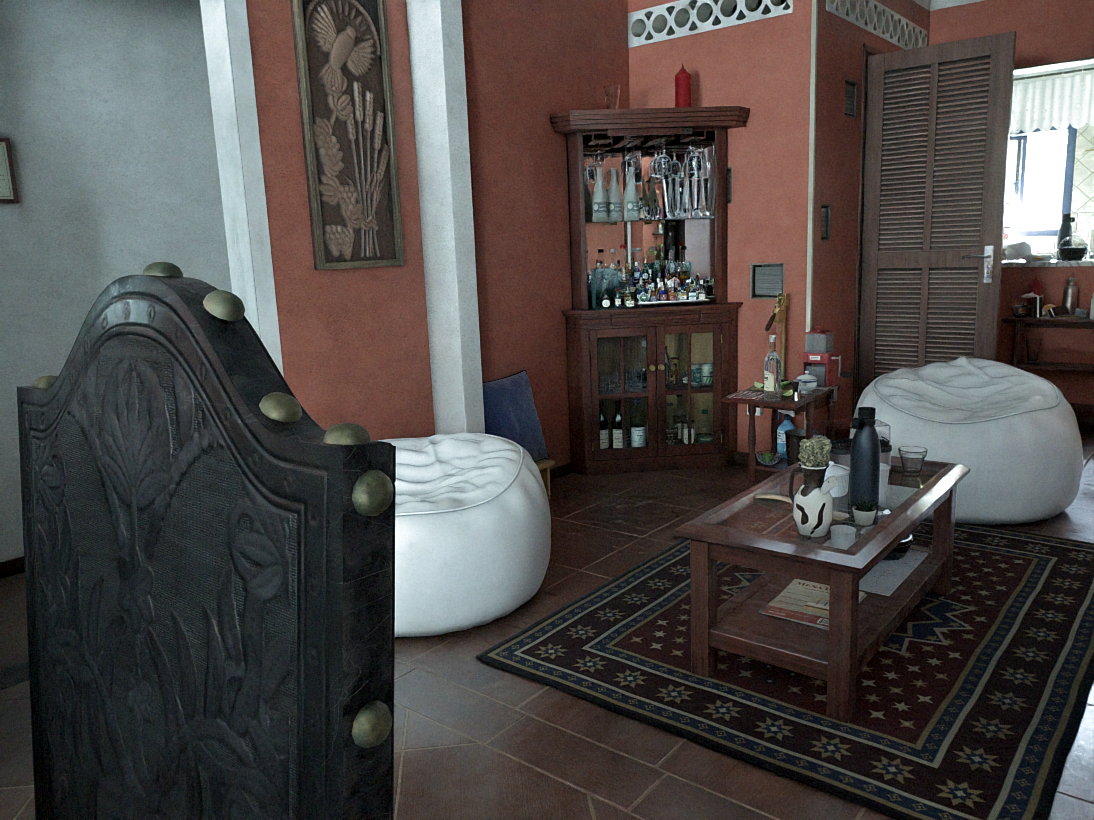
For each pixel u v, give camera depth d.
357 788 0.448
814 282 4.164
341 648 0.432
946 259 4.358
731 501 2.428
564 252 4.266
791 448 4.064
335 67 3.074
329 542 0.431
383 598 0.450
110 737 0.606
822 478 2.131
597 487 4.197
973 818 1.718
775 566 2.130
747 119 4.175
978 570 2.971
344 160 3.157
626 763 1.960
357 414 3.336
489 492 2.725
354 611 0.436
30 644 0.706
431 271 3.513
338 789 0.442
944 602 2.727
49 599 0.667
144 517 0.550
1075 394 5.066
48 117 3.280
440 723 2.160
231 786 0.503
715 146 4.220
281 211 2.991
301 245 3.067
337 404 3.256
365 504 0.427
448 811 1.818
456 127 3.353
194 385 0.503
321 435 0.464
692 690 2.256
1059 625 2.537
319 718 0.445
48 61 3.263
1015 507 3.331
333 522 0.428
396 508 2.637
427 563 2.543
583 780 1.904
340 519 0.425
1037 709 2.098
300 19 2.934
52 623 0.666
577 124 4.027
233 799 0.502
